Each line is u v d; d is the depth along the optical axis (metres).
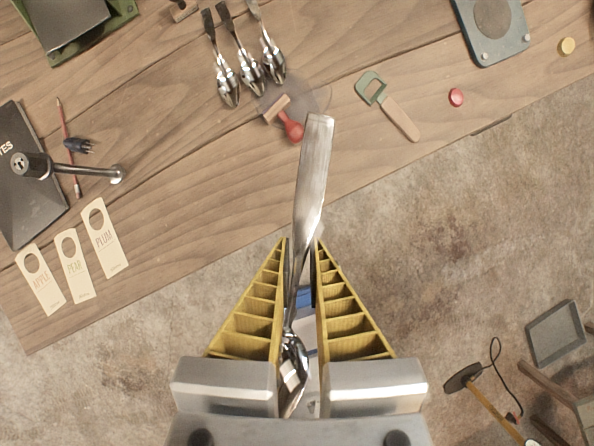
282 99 0.422
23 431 1.381
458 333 1.387
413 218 1.327
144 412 1.385
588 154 1.323
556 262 1.372
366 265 1.340
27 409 1.370
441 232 1.337
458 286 1.363
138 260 0.461
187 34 0.431
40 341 0.470
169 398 1.379
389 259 1.341
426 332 1.379
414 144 0.456
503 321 1.391
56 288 0.460
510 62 0.447
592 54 0.449
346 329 0.102
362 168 0.457
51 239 0.454
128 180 0.449
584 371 1.436
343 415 0.070
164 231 0.458
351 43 0.440
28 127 0.426
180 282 1.326
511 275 1.369
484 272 1.362
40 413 1.374
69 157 0.435
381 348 0.089
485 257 1.355
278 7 0.431
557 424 1.463
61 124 0.429
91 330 1.338
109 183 0.448
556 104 1.295
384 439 0.056
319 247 0.154
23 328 0.467
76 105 0.434
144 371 1.363
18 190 0.433
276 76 0.436
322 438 0.057
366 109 0.450
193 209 0.456
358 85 0.440
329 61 0.442
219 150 0.450
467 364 1.406
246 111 0.445
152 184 0.451
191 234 0.460
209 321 1.346
